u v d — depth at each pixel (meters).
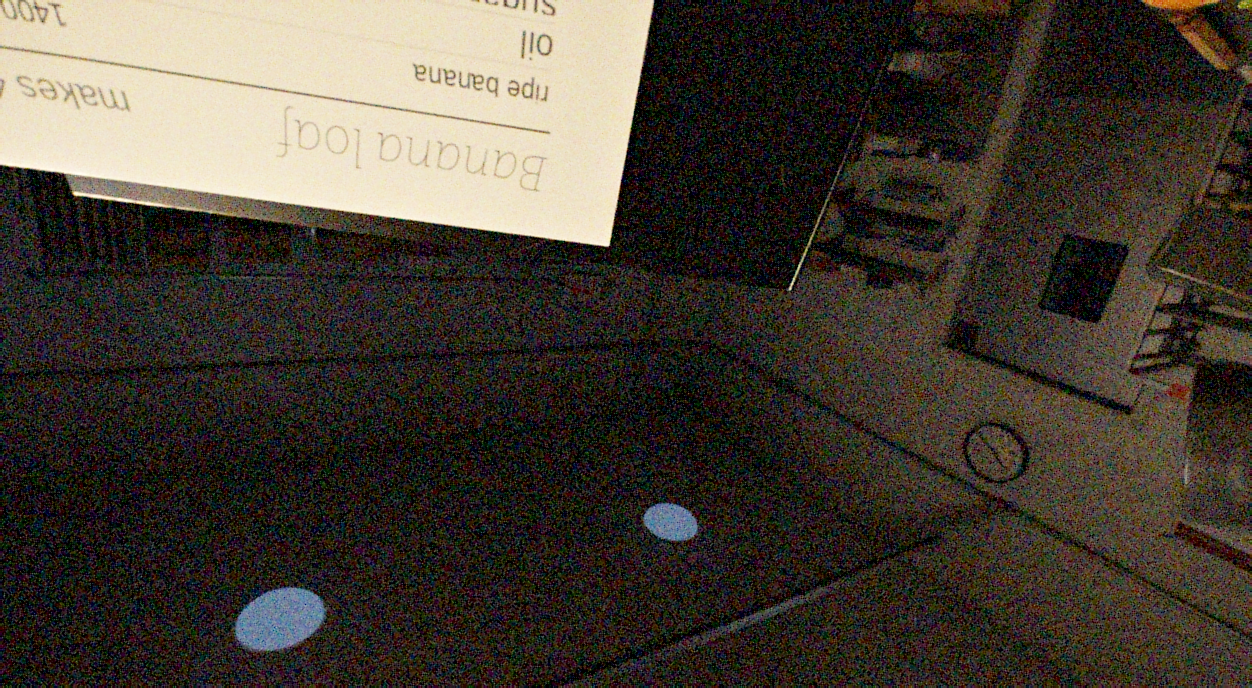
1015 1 3.061
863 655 3.022
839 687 2.808
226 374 3.531
